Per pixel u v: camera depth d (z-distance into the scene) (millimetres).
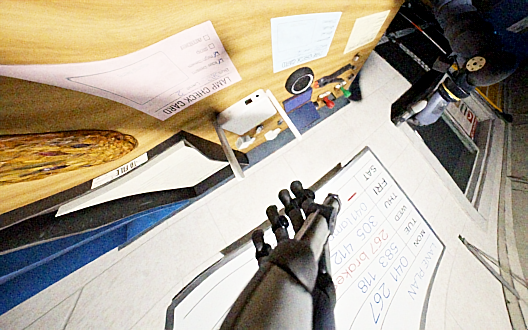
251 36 161
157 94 131
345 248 438
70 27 68
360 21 269
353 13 238
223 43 145
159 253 346
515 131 897
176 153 217
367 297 363
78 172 135
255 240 97
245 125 289
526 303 425
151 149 182
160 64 111
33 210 137
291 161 582
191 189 409
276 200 503
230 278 341
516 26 1521
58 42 70
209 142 287
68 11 65
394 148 683
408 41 1269
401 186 594
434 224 522
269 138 494
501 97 1150
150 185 230
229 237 414
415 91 924
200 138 256
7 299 236
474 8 203
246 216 459
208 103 205
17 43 68
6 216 135
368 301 358
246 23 143
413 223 503
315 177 565
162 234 369
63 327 296
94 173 147
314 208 73
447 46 1493
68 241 173
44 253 164
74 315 301
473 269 452
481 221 534
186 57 126
